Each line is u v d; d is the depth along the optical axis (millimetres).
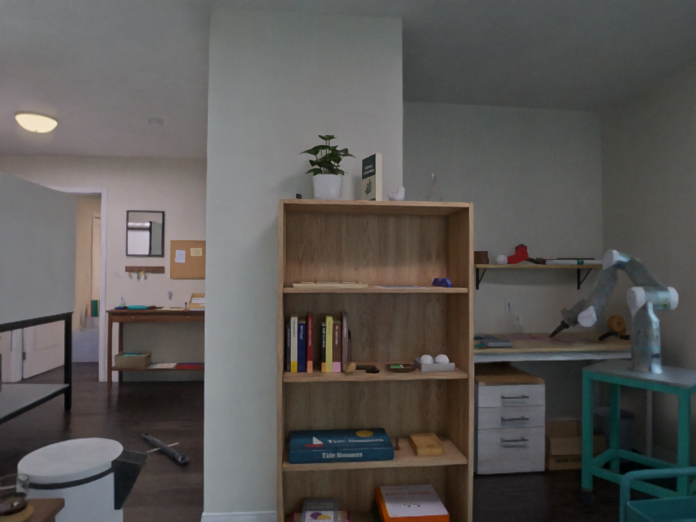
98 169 4752
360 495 2044
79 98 3135
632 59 2507
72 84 2893
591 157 3338
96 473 1366
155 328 4780
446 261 2106
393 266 2080
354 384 2052
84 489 1337
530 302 3268
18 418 3494
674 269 2666
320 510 1892
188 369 4493
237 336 2028
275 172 2059
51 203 3405
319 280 2045
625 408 3068
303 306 2035
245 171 2046
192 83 2894
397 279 2081
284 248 1881
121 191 4772
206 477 2002
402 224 2088
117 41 2346
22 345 4902
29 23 2156
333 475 2034
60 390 3567
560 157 3313
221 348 2020
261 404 2033
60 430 3254
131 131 3903
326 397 2038
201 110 3391
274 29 2072
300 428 2023
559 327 2796
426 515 1805
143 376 4747
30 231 3145
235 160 2042
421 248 2095
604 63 2565
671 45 2337
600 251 3331
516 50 2433
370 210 1949
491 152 3260
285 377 1751
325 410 2036
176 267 4803
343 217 2061
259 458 2027
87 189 4725
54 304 3457
